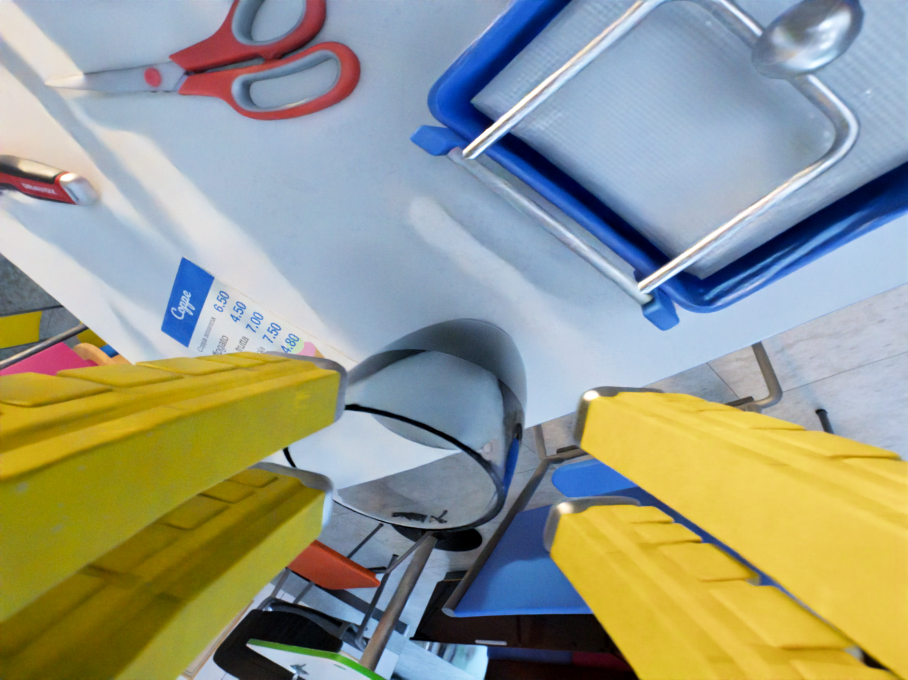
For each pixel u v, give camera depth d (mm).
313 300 262
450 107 153
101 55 212
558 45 129
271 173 222
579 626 1260
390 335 259
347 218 224
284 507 69
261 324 286
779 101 119
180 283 291
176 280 290
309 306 266
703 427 54
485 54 134
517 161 153
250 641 1233
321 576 1373
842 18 88
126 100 223
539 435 819
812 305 173
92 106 233
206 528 57
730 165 134
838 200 142
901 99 111
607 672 1198
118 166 253
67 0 201
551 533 79
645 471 57
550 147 148
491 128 129
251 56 181
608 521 72
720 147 132
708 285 167
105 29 203
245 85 192
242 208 241
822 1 90
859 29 92
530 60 133
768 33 96
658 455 55
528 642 1311
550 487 1368
